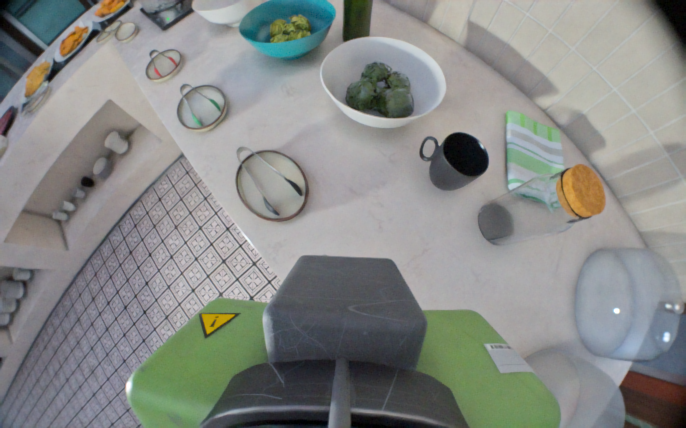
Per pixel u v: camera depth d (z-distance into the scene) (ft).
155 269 4.339
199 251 4.361
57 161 3.089
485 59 1.495
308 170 1.370
